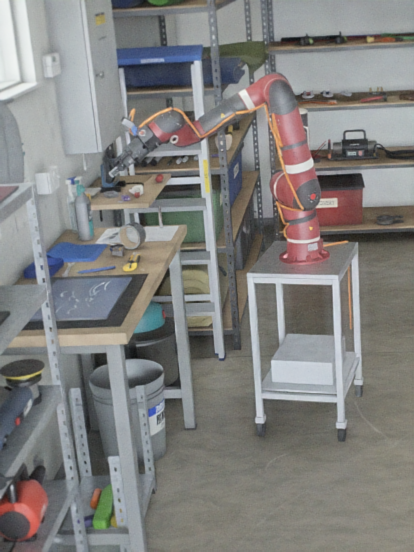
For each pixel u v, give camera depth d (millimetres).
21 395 2677
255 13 6782
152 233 3891
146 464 3740
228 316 5185
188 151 4571
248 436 4143
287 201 3780
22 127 3535
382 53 6820
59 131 3988
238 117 3721
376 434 4094
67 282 3319
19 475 2676
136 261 3490
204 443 4106
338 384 3964
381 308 5509
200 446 4083
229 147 5138
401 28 6755
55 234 3888
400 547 3318
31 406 2755
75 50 3905
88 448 4123
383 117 6968
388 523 3460
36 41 3728
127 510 3111
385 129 6996
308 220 3943
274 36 6826
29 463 3490
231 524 3512
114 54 4313
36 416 2697
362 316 5407
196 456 4003
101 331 2896
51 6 3853
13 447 2531
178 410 4419
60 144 3996
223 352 4926
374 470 3815
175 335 4440
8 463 2451
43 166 3763
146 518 3582
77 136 4022
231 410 4388
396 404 4350
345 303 5620
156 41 6119
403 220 6783
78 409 3666
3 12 3592
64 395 2891
